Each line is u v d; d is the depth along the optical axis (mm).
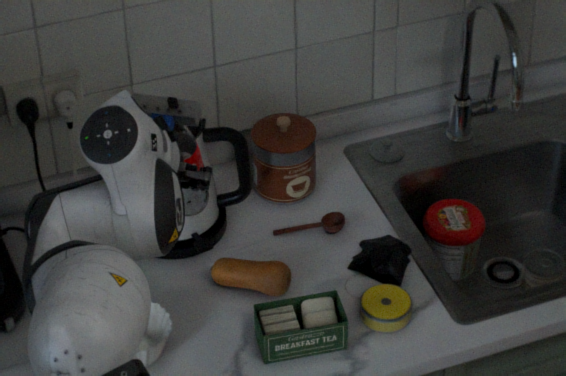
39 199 1509
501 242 2454
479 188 2437
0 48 2119
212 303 2120
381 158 2382
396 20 2353
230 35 2255
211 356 2029
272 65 2324
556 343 2156
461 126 2402
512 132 2440
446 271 2158
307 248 2214
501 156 2411
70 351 1171
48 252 1343
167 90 2282
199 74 2284
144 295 1275
